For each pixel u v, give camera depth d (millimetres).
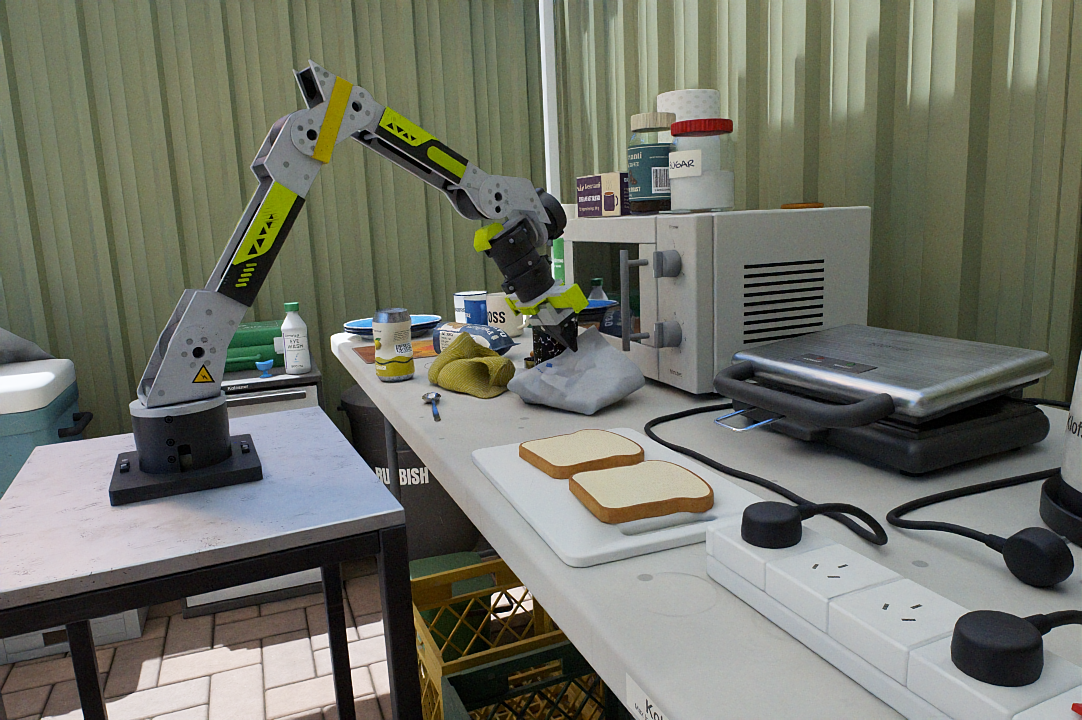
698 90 1280
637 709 441
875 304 1382
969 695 339
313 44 2276
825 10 1435
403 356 1249
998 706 326
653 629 474
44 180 2070
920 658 364
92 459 860
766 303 1035
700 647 452
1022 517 612
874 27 1301
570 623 529
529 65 2541
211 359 767
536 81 2559
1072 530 557
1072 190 1006
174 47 2135
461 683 1204
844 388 752
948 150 1220
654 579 539
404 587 687
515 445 841
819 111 1482
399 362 1247
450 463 827
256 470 762
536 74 2554
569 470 725
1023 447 784
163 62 2133
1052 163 1027
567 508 653
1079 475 564
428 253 2491
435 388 1193
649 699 425
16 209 2035
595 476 693
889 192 1340
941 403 684
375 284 2452
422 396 1103
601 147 2349
